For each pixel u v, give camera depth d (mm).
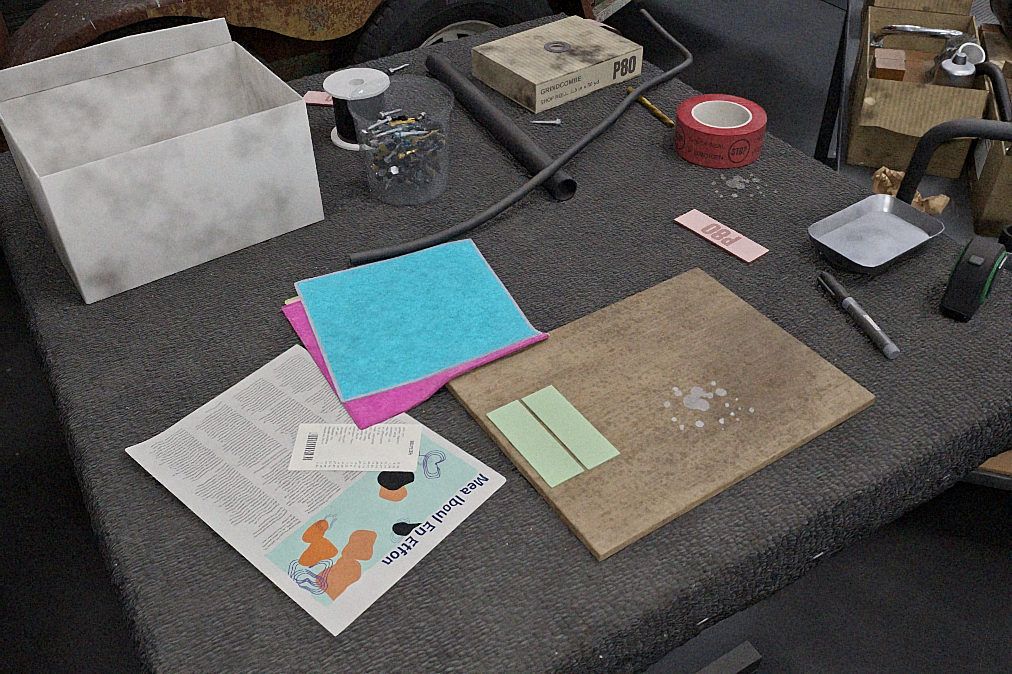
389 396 934
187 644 732
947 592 1823
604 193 1229
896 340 997
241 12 2242
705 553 790
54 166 1162
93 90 1141
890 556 1889
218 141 1046
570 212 1195
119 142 1194
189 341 1011
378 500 837
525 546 798
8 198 1238
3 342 2435
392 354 980
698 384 930
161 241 1071
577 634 733
